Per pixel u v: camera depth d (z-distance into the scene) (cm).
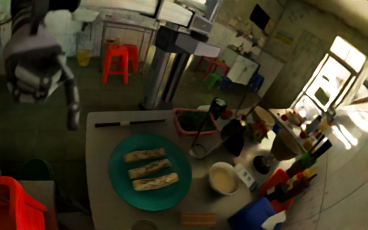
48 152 69.7
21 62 7.9
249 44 315.3
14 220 5.2
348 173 21.4
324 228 13.5
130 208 23.9
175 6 41.5
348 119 61.1
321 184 34.5
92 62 181.1
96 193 23.1
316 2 156.3
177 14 45.9
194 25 62.1
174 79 127.9
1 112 57.8
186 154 41.1
